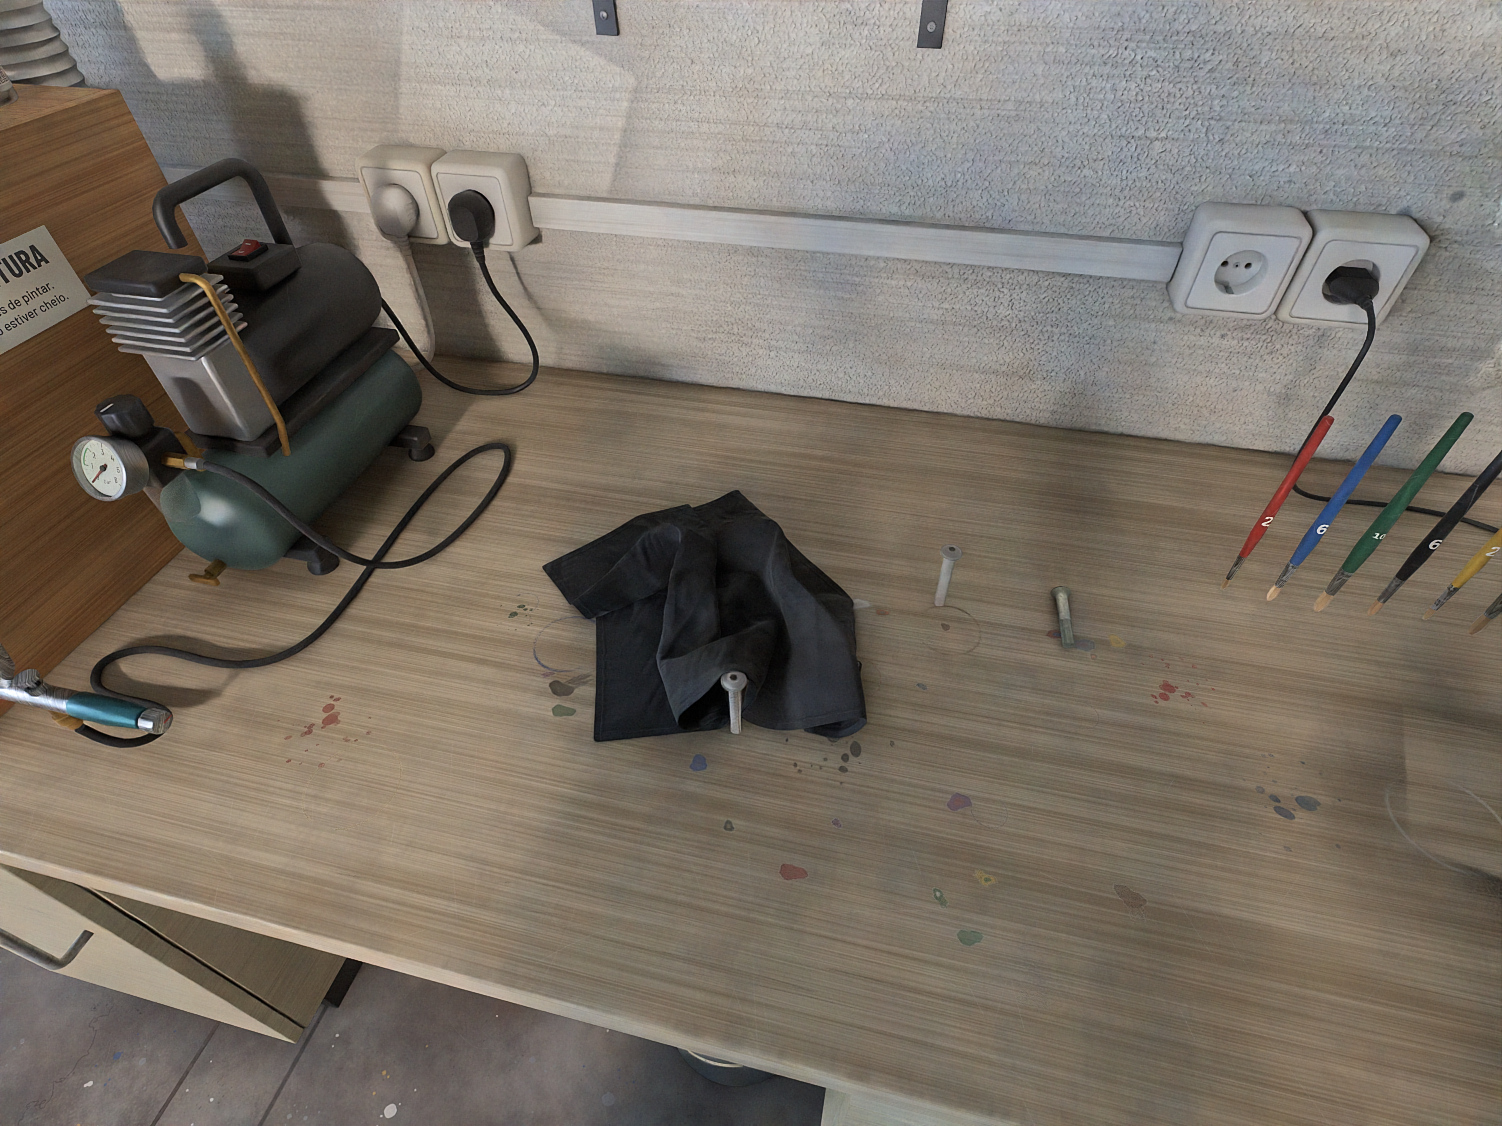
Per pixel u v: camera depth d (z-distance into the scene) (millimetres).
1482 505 736
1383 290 633
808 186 725
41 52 687
